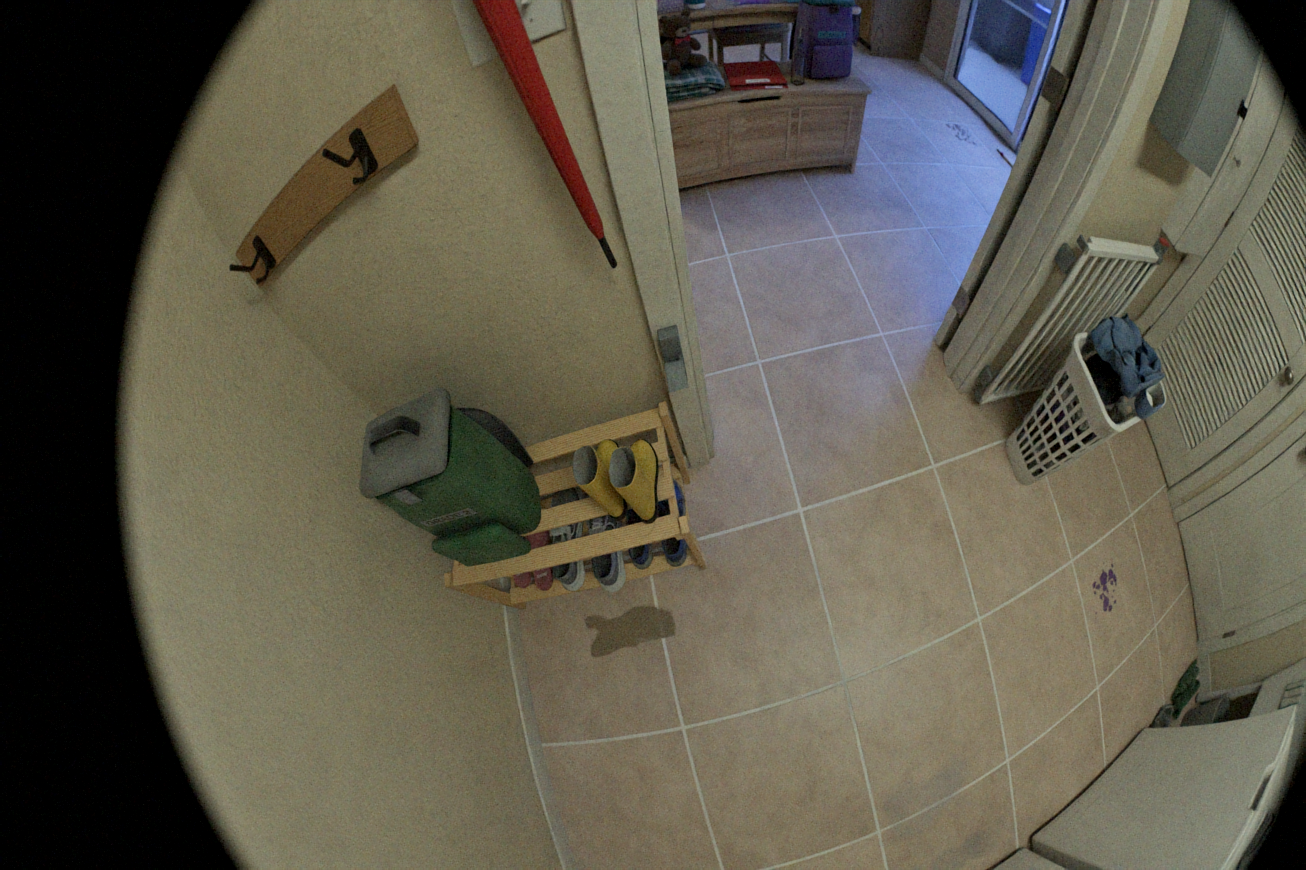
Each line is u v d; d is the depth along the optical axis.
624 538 0.867
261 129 0.130
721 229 1.720
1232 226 0.559
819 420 1.398
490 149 0.389
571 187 0.441
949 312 1.353
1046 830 0.791
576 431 0.954
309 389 0.459
